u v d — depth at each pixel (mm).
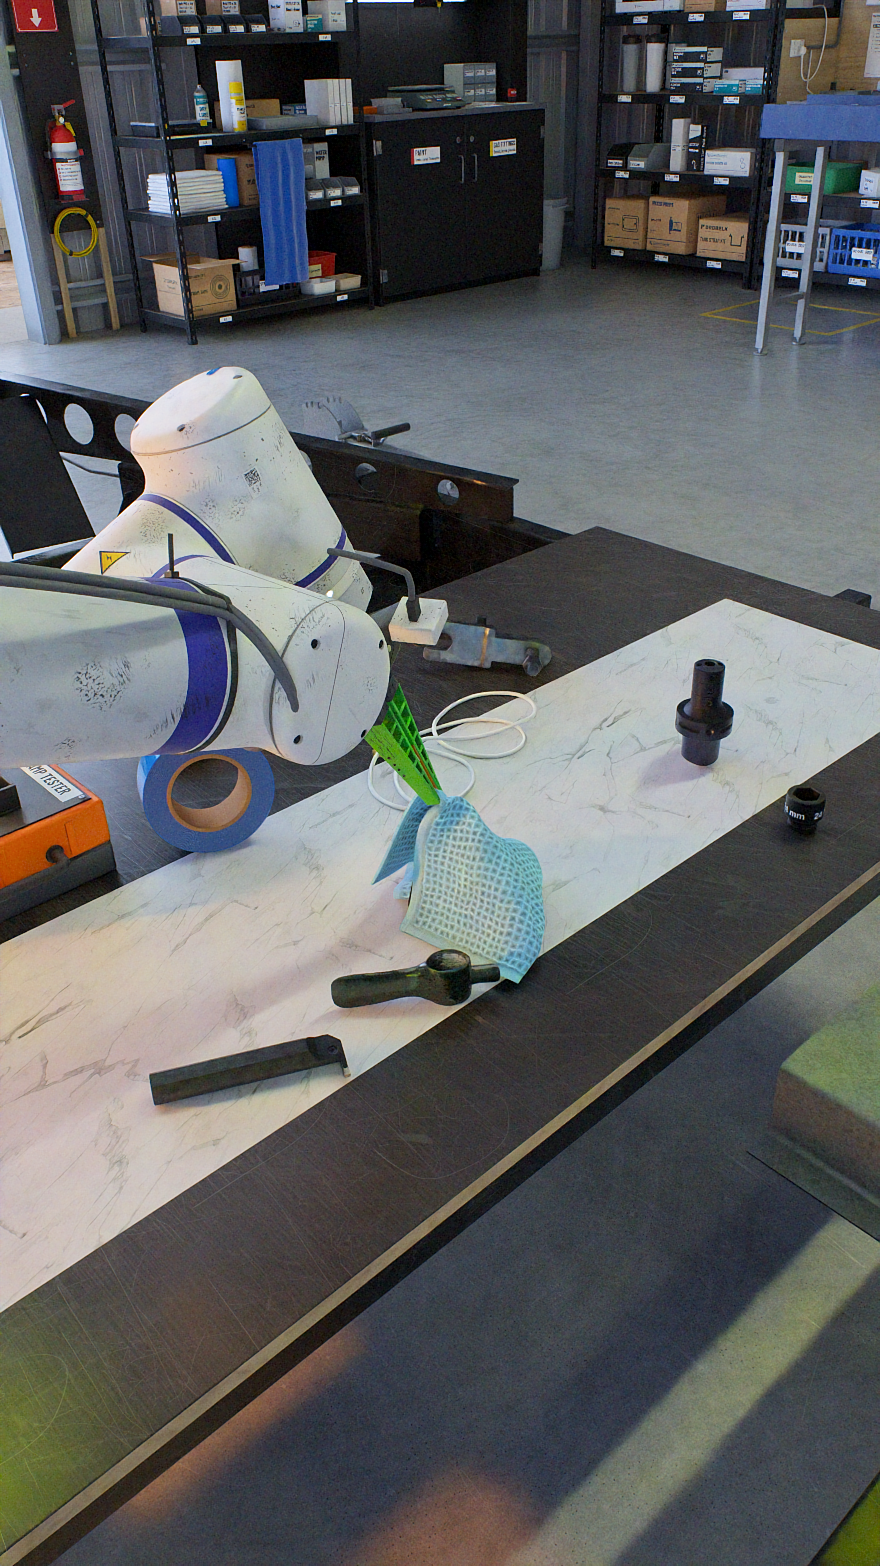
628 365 5409
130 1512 1231
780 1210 1523
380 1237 825
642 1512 1217
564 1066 957
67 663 562
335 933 1109
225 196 5924
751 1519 1209
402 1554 1189
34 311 6072
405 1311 1417
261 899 1156
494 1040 984
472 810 1073
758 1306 1410
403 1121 913
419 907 1108
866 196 6242
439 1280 1451
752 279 6845
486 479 2083
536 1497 1232
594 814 1266
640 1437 1282
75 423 4823
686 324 6130
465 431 4574
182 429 780
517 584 1814
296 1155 888
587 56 7813
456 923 1084
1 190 5847
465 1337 1386
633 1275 1449
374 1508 1227
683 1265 1459
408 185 6538
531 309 6575
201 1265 810
